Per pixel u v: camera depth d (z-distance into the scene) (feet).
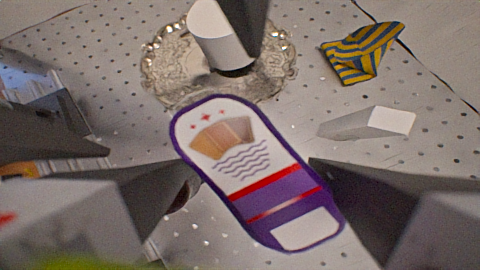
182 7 1.333
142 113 1.200
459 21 0.878
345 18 1.208
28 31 1.409
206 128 0.223
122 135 1.182
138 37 1.315
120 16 1.364
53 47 1.361
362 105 1.091
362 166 0.195
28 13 1.322
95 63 1.303
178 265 1.009
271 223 0.218
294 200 0.217
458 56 0.947
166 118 1.179
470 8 0.826
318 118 1.098
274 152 0.219
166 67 1.171
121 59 1.292
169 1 1.352
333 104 1.107
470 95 1.006
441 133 1.026
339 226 0.213
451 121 1.033
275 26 1.116
